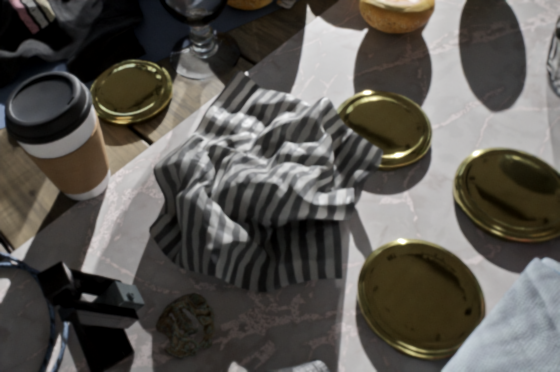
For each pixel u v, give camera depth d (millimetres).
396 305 350
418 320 343
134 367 354
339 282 376
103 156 421
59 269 293
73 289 293
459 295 350
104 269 402
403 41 521
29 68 557
